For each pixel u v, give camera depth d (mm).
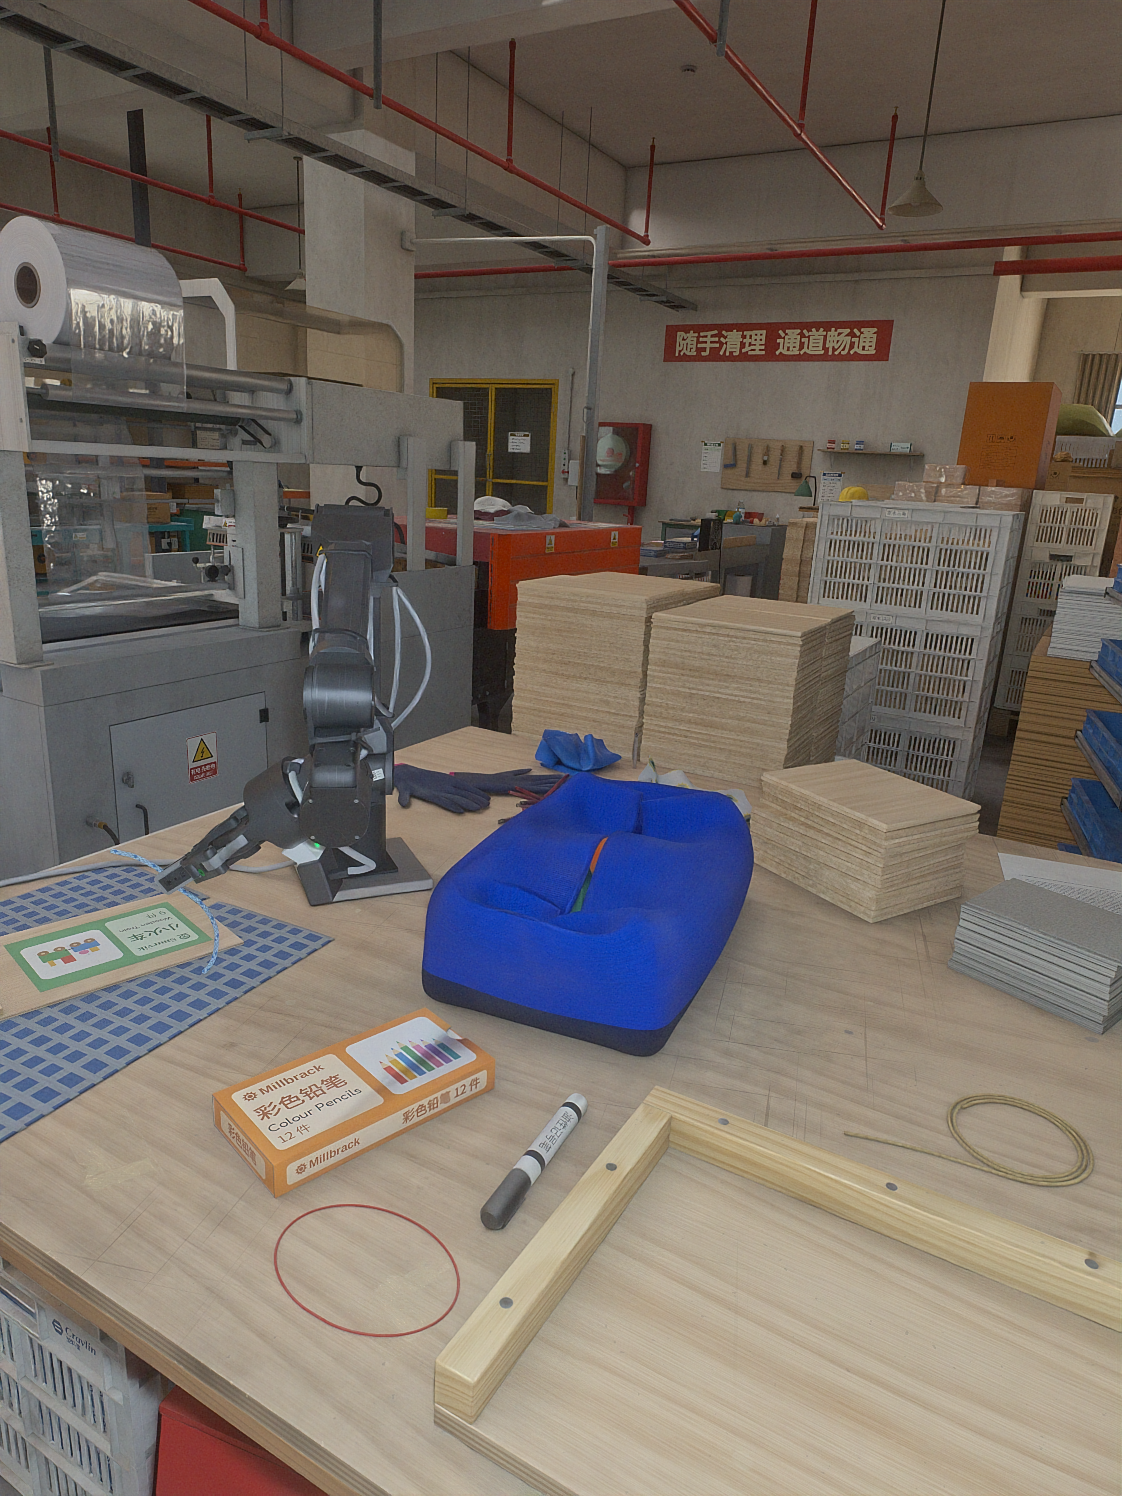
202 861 837
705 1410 512
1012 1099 810
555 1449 488
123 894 1090
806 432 9400
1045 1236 606
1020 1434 509
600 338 5988
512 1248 630
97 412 2338
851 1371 540
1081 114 6881
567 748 1627
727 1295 585
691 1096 795
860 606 3650
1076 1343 566
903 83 6523
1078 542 4789
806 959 1034
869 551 3589
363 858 875
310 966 964
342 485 6442
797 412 9401
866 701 3499
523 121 7219
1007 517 3335
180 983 915
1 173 8659
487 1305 534
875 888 1114
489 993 875
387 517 1000
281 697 2807
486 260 9555
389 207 6068
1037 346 11908
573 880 982
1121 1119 796
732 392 9673
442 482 12163
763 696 1601
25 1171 673
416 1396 527
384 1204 662
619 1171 641
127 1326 574
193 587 2645
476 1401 496
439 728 3531
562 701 1801
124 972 922
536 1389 519
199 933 1004
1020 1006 963
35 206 8967
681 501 10192
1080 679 2693
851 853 1138
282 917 1062
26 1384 1093
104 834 2370
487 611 3833
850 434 9201
